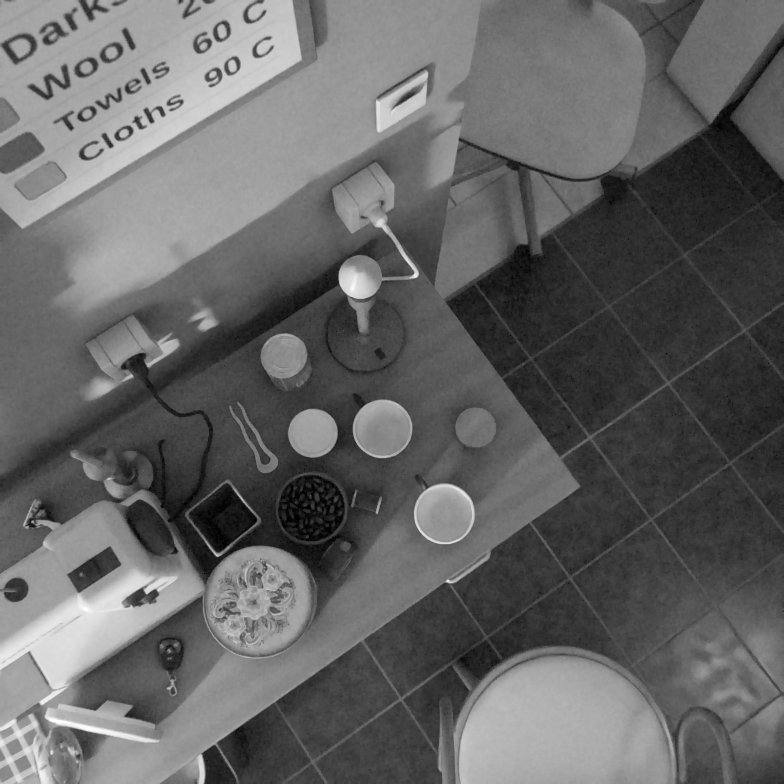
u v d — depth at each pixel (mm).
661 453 2244
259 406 1491
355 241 1546
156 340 1393
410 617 2161
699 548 2197
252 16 824
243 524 1447
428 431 1483
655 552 2195
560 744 1666
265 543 1445
